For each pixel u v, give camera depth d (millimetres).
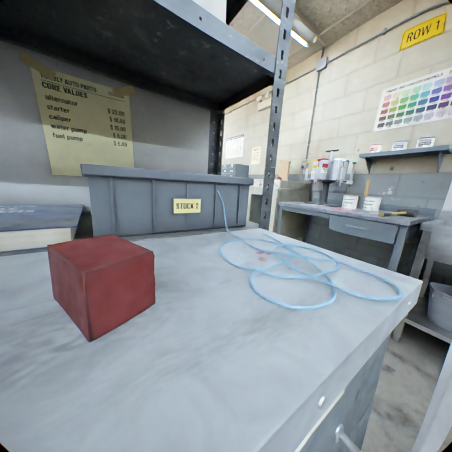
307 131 2321
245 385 103
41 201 471
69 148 478
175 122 608
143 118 555
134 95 531
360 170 1876
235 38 356
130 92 524
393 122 1648
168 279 208
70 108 464
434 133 1468
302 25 1779
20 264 222
